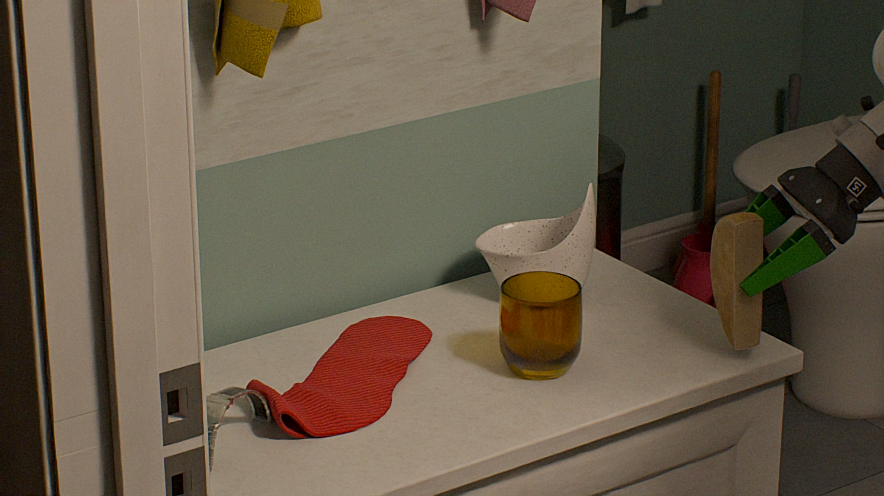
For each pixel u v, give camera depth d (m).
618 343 2.199
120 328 1.606
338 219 2.252
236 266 2.198
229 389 1.989
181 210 1.619
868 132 2.116
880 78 2.083
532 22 2.318
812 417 3.870
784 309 4.295
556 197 2.413
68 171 1.555
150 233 1.596
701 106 4.437
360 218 2.268
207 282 2.184
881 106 2.130
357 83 2.213
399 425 2.036
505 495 2.024
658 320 2.249
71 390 1.613
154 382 1.638
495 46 2.299
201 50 2.097
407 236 2.311
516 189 2.377
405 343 2.191
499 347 2.191
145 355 1.626
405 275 2.326
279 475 1.948
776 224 2.188
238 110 2.142
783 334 4.189
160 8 1.557
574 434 2.033
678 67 4.367
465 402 2.079
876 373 3.826
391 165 2.270
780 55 4.520
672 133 4.414
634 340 2.205
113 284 1.591
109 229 1.575
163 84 1.577
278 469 1.958
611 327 2.234
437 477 1.952
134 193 1.577
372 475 1.948
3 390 1.635
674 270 4.422
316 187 2.224
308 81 2.178
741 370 2.141
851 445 3.773
